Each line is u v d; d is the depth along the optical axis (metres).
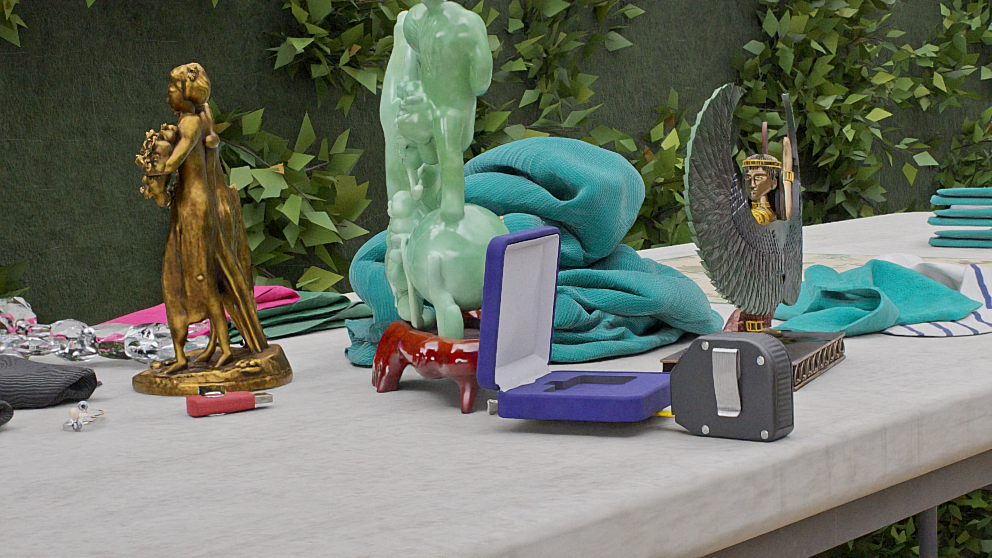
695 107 2.521
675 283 1.197
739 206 1.006
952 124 3.093
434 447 0.882
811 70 2.746
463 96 1.006
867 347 1.163
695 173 0.969
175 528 0.732
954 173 3.074
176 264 1.089
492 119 2.069
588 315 1.150
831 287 1.256
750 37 2.618
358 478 0.816
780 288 1.064
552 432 0.909
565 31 2.300
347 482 0.808
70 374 1.060
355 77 1.909
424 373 0.995
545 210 1.177
